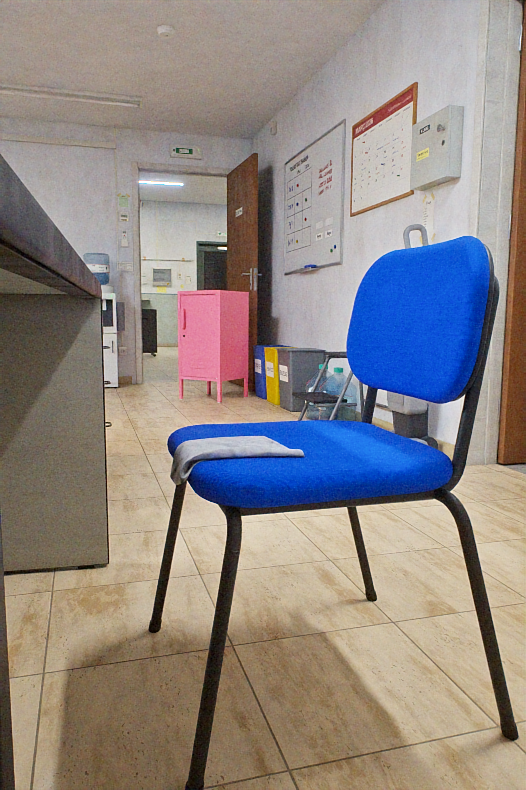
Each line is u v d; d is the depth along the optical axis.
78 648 1.236
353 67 3.783
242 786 0.876
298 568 1.635
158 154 5.810
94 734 0.983
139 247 5.872
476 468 2.732
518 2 2.557
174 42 3.908
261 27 3.698
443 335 0.979
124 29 3.735
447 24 2.820
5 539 1.565
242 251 5.590
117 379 5.619
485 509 2.149
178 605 1.422
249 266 5.404
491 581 1.562
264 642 1.263
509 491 2.373
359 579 1.569
